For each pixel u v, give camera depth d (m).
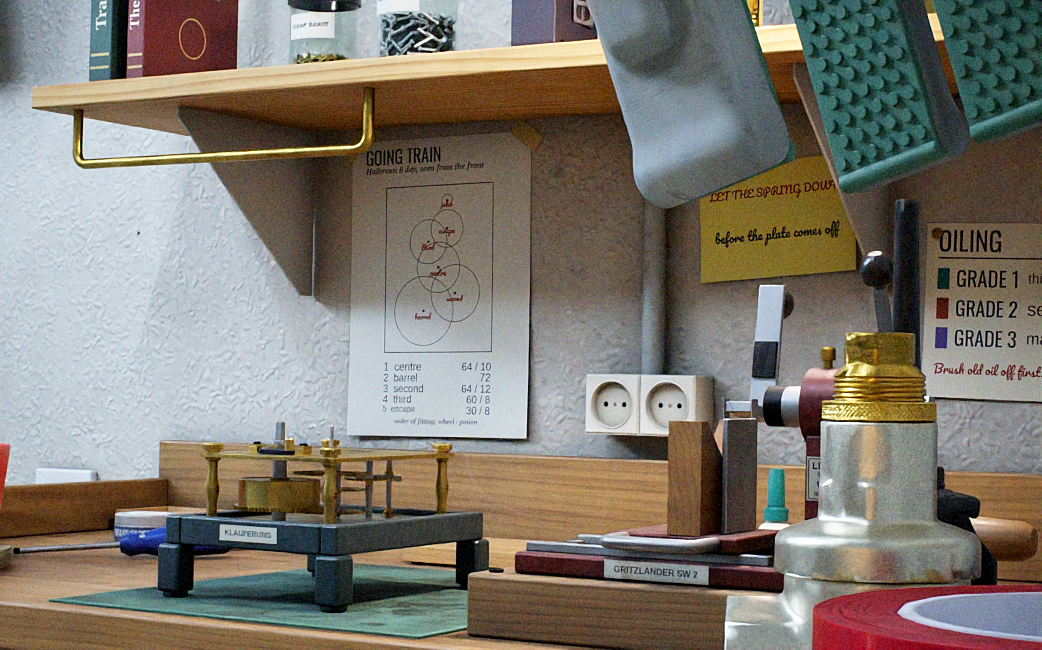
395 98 1.768
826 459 0.571
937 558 0.548
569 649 1.175
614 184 1.848
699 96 0.328
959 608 0.374
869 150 0.400
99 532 1.959
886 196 1.704
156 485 2.055
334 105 1.821
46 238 2.209
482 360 1.910
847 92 0.402
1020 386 1.643
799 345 1.748
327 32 1.819
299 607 1.346
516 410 1.886
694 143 0.330
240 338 2.064
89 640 1.324
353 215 1.996
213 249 2.087
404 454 1.436
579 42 1.575
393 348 1.963
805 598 0.561
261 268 2.054
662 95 0.334
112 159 1.847
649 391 1.773
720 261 1.785
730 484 1.186
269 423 2.040
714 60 0.325
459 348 1.924
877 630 0.324
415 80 1.659
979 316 1.664
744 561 1.157
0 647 1.365
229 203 2.079
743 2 0.331
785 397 1.177
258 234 1.941
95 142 2.178
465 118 1.898
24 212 2.228
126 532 1.844
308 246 2.011
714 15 0.326
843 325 1.727
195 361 2.093
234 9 1.981
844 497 0.564
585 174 1.864
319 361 2.011
